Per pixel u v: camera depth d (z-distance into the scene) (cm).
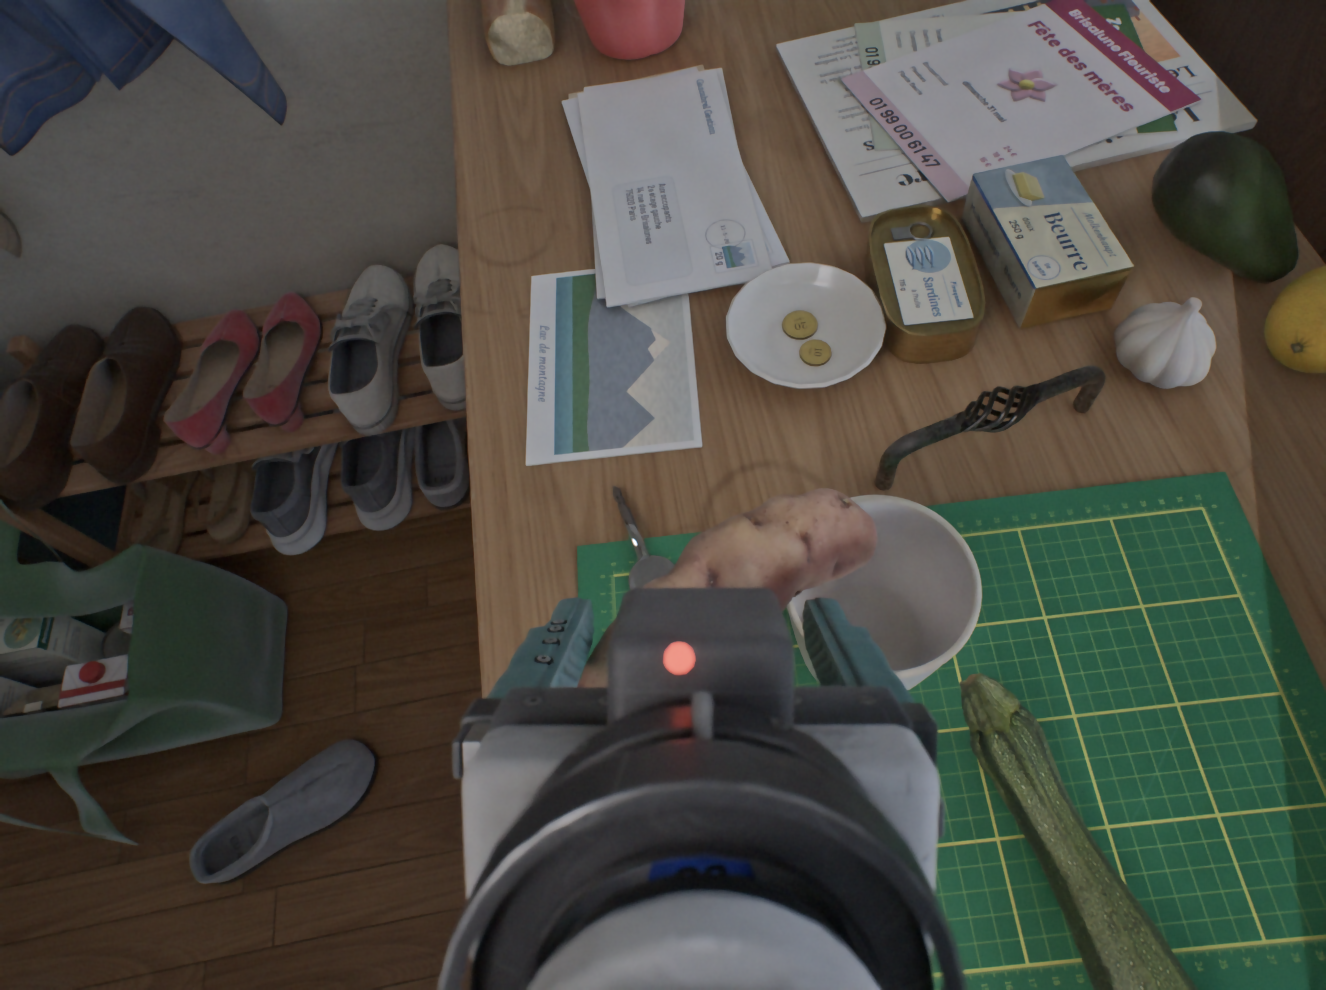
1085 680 41.1
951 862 37.7
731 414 50.4
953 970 10.8
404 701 130.4
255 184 108.8
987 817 38.5
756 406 50.5
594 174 60.3
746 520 28.2
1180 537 44.3
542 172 61.9
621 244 56.7
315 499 130.1
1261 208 48.8
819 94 62.8
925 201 56.7
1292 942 35.3
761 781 10.6
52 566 116.9
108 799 126.5
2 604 117.5
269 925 116.4
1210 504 45.1
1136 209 55.8
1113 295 50.6
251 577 142.8
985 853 37.8
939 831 17.3
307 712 130.7
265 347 116.3
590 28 65.8
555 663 22.1
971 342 50.7
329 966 113.4
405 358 116.1
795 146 61.2
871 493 47.2
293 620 138.4
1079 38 63.4
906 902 11.2
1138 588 43.1
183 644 112.3
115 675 116.6
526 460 49.8
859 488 47.4
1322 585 42.7
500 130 64.6
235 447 110.8
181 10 75.9
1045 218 50.8
